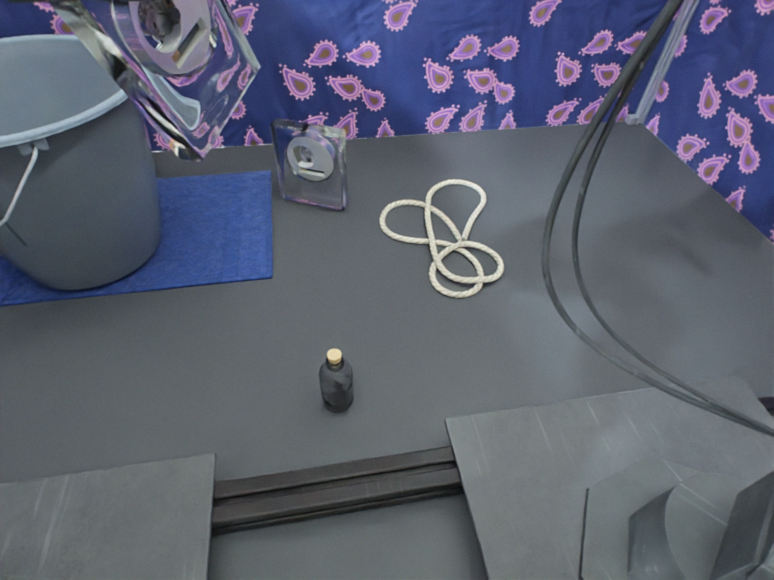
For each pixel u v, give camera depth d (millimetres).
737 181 894
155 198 717
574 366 650
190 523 458
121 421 578
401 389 618
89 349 648
